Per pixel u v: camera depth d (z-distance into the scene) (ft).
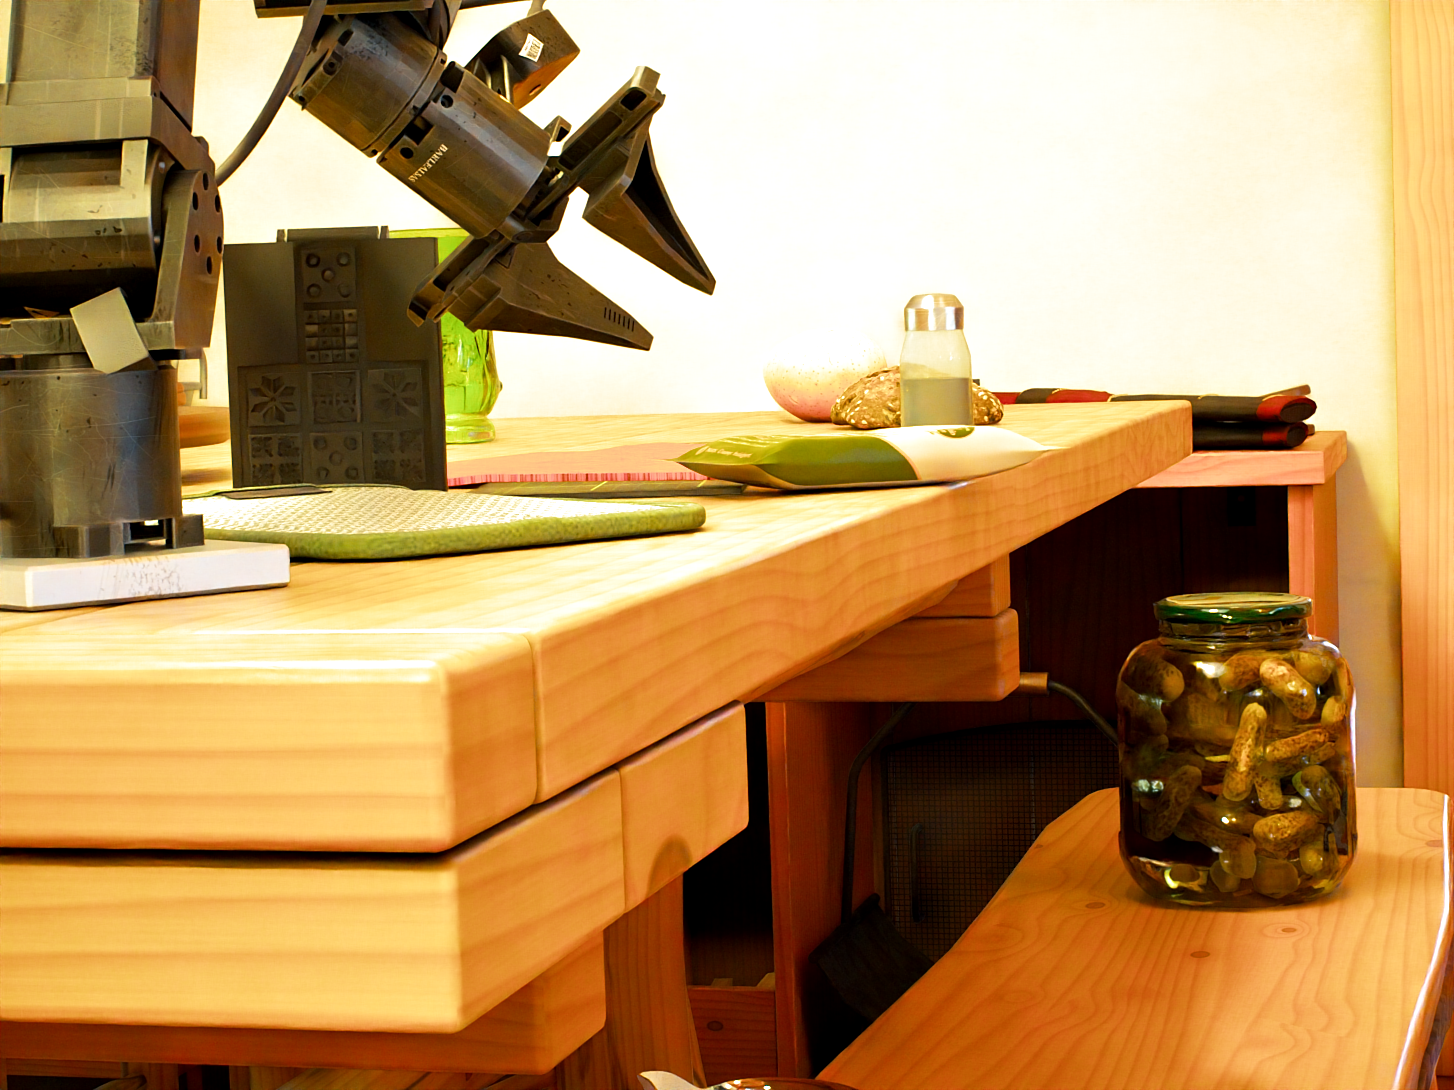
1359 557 10.673
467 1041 3.701
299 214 11.558
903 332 11.013
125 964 2.547
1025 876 6.779
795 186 11.068
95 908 2.550
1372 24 10.512
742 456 4.496
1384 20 10.501
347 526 3.612
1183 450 8.090
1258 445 9.392
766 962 11.235
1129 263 10.789
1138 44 10.718
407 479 4.730
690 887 11.284
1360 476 10.649
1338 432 10.431
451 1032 2.485
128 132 3.131
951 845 10.948
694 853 3.199
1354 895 6.430
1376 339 10.597
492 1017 3.690
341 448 4.726
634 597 2.961
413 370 4.717
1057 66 10.796
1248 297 10.695
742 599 3.366
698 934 11.292
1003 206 10.885
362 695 2.431
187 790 2.476
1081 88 10.781
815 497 4.427
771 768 9.790
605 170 4.337
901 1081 5.006
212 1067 10.864
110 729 2.489
